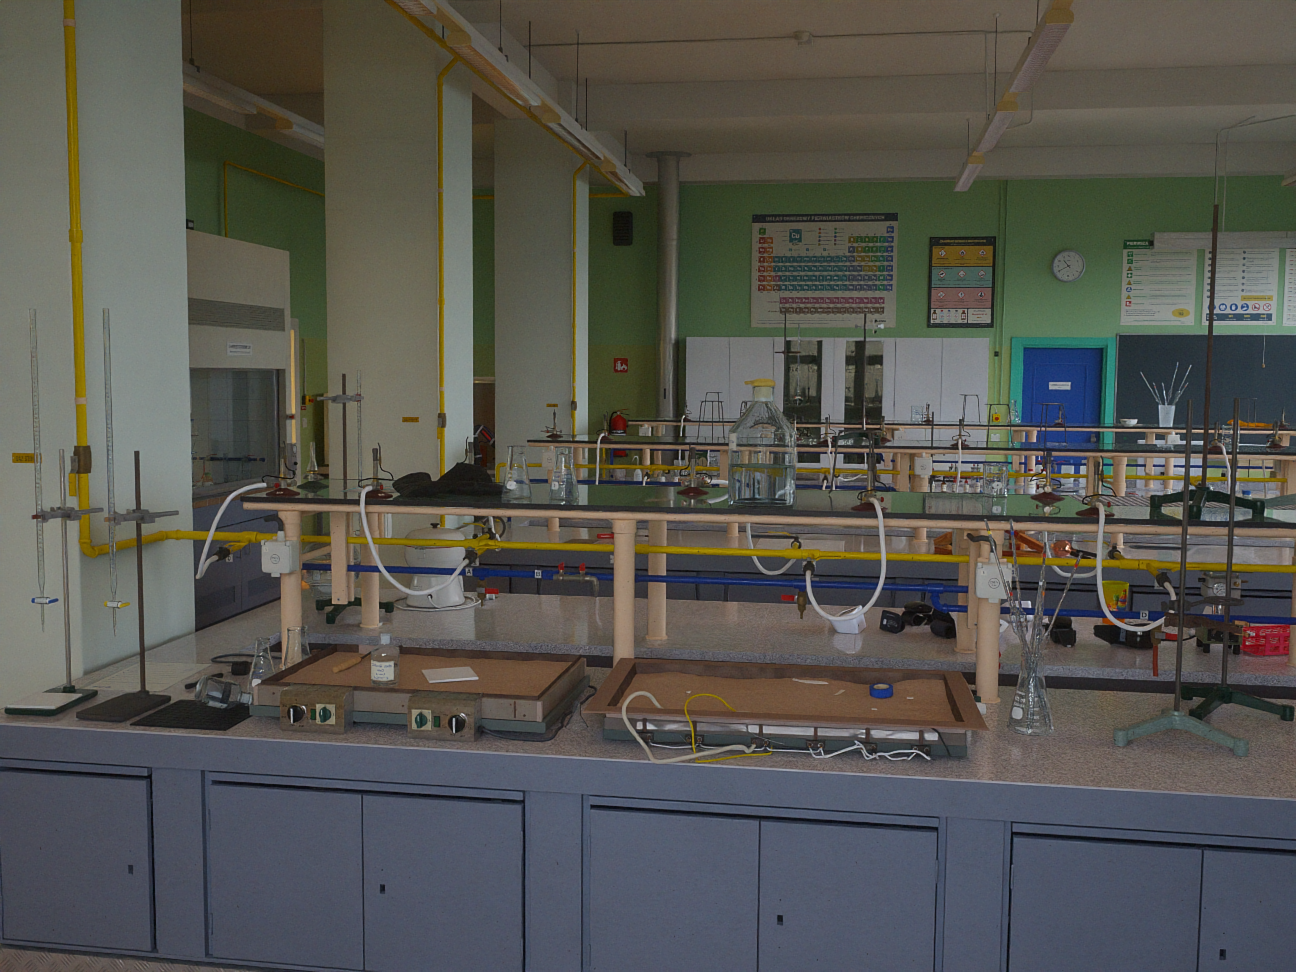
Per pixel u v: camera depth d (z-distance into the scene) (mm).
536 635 3880
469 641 3805
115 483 3553
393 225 6277
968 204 11959
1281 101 8513
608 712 2713
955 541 3726
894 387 11903
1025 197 11870
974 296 12013
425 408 6328
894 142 11455
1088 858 2523
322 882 2801
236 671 3330
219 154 9339
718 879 2652
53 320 3347
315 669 3103
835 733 2687
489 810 2723
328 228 6334
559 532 6391
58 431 3372
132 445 3633
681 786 2623
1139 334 11779
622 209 12501
